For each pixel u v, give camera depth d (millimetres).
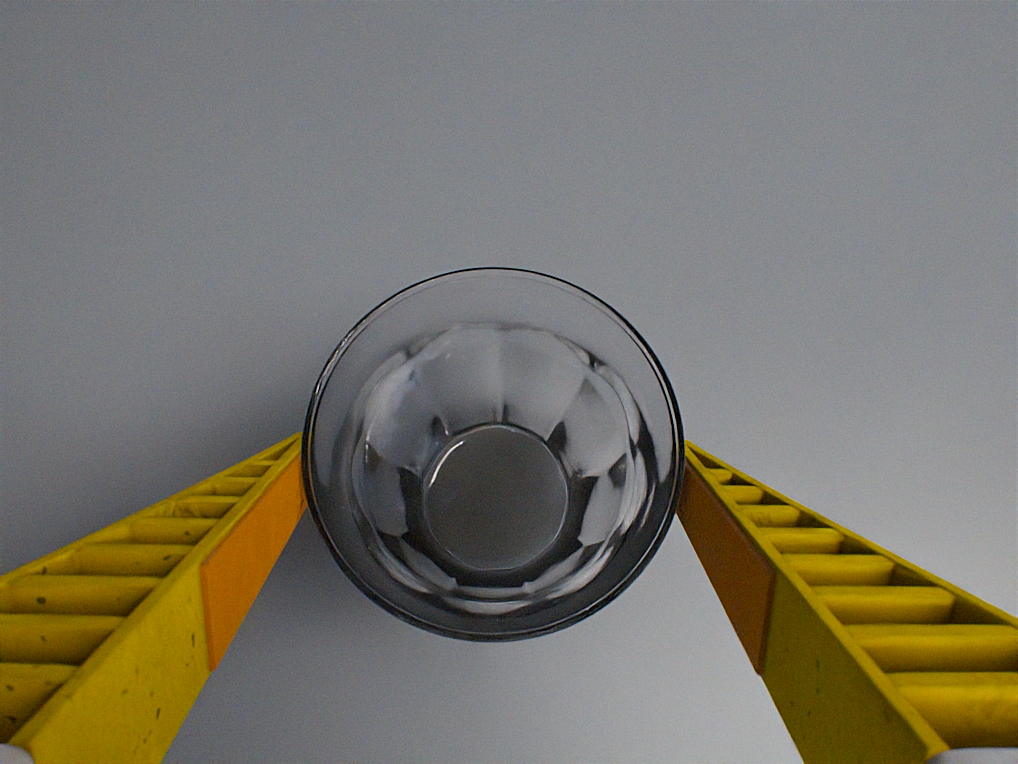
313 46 300
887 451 256
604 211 281
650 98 298
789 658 106
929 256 280
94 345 259
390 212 278
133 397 253
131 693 89
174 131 286
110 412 252
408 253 273
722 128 294
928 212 285
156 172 280
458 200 281
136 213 275
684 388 261
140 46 298
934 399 262
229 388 255
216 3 306
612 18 309
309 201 279
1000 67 308
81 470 245
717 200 284
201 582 110
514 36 305
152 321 262
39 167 280
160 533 122
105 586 100
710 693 230
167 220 274
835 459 254
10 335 259
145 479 245
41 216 273
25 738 70
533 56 302
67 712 75
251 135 287
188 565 107
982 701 84
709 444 255
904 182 289
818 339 268
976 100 303
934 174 291
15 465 245
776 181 287
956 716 84
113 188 278
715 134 293
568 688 229
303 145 286
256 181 281
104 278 267
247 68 296
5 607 100
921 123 298
